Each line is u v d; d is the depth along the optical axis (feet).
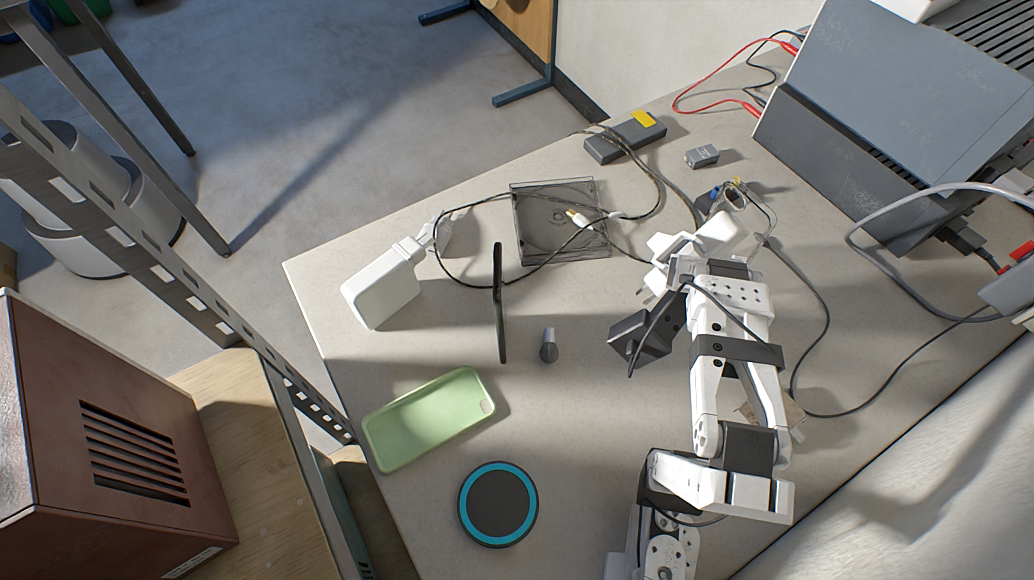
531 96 7.039
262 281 5.422
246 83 7.224
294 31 7.913
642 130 2.490
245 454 1.495
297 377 1.974
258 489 1.443
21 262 5.559
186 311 1.477
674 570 1.322
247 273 5.477
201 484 1.310
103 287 5.383
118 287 5.383
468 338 1.955
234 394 1.594
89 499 0.895
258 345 1.651
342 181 6.193
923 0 1.595
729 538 1.582
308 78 7.276
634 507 1.565
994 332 1.965
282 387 1.710
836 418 1.785
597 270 2.121
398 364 1.898
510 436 1.756
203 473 1.353
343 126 6.723
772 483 0.893
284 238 5.729
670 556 1.340
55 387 0.970
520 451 1.729
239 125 6.746
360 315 1.846
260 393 1.596
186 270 1.326
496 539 1.547
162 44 7.746
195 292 1.308
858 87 1.956
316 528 1.389
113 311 5.226
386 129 6.687
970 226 2.248
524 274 2.111
